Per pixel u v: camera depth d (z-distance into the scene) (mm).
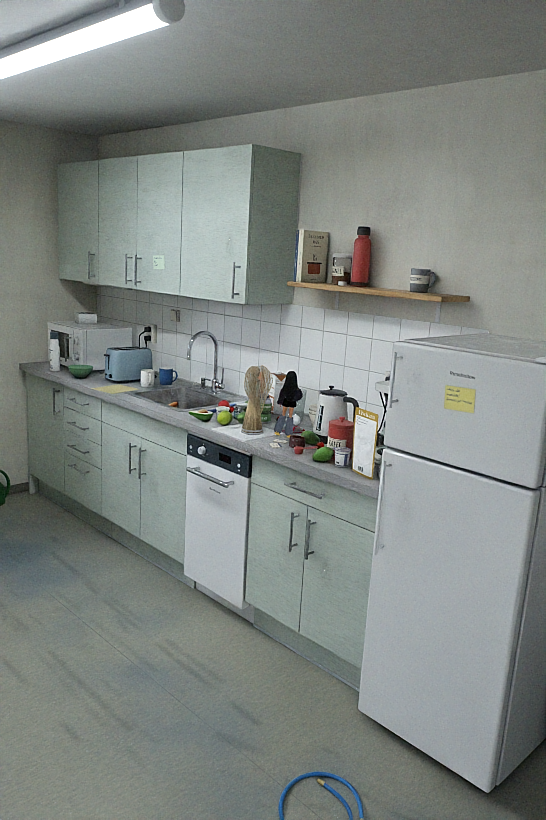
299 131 3301
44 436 4415
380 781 2297
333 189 3194
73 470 4182
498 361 2004
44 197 4418
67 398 4037
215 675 2816
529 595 2108
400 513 2329
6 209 4267
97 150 4604
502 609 2093
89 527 4201
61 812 2099
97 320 4857
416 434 2243
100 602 3334
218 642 3054
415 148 2855
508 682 2133
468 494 2130
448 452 2163
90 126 4214
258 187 3151
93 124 4135
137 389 3866
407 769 2359
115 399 3651
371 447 2514
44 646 2948
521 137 2530
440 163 2781
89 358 4255
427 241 2868
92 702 2608
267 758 2372
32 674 2754
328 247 3258
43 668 2797
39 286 4516
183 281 3558
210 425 3177
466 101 2668
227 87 2991
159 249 3676
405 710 2418
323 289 3036
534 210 2528
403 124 2883
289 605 2909
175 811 2127
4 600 3301
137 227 3799
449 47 2254
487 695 2168
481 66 2450
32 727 2456
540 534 2069
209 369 4009
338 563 2673
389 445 2329
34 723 2477
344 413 2985
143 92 3186
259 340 3671
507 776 2353
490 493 2074
